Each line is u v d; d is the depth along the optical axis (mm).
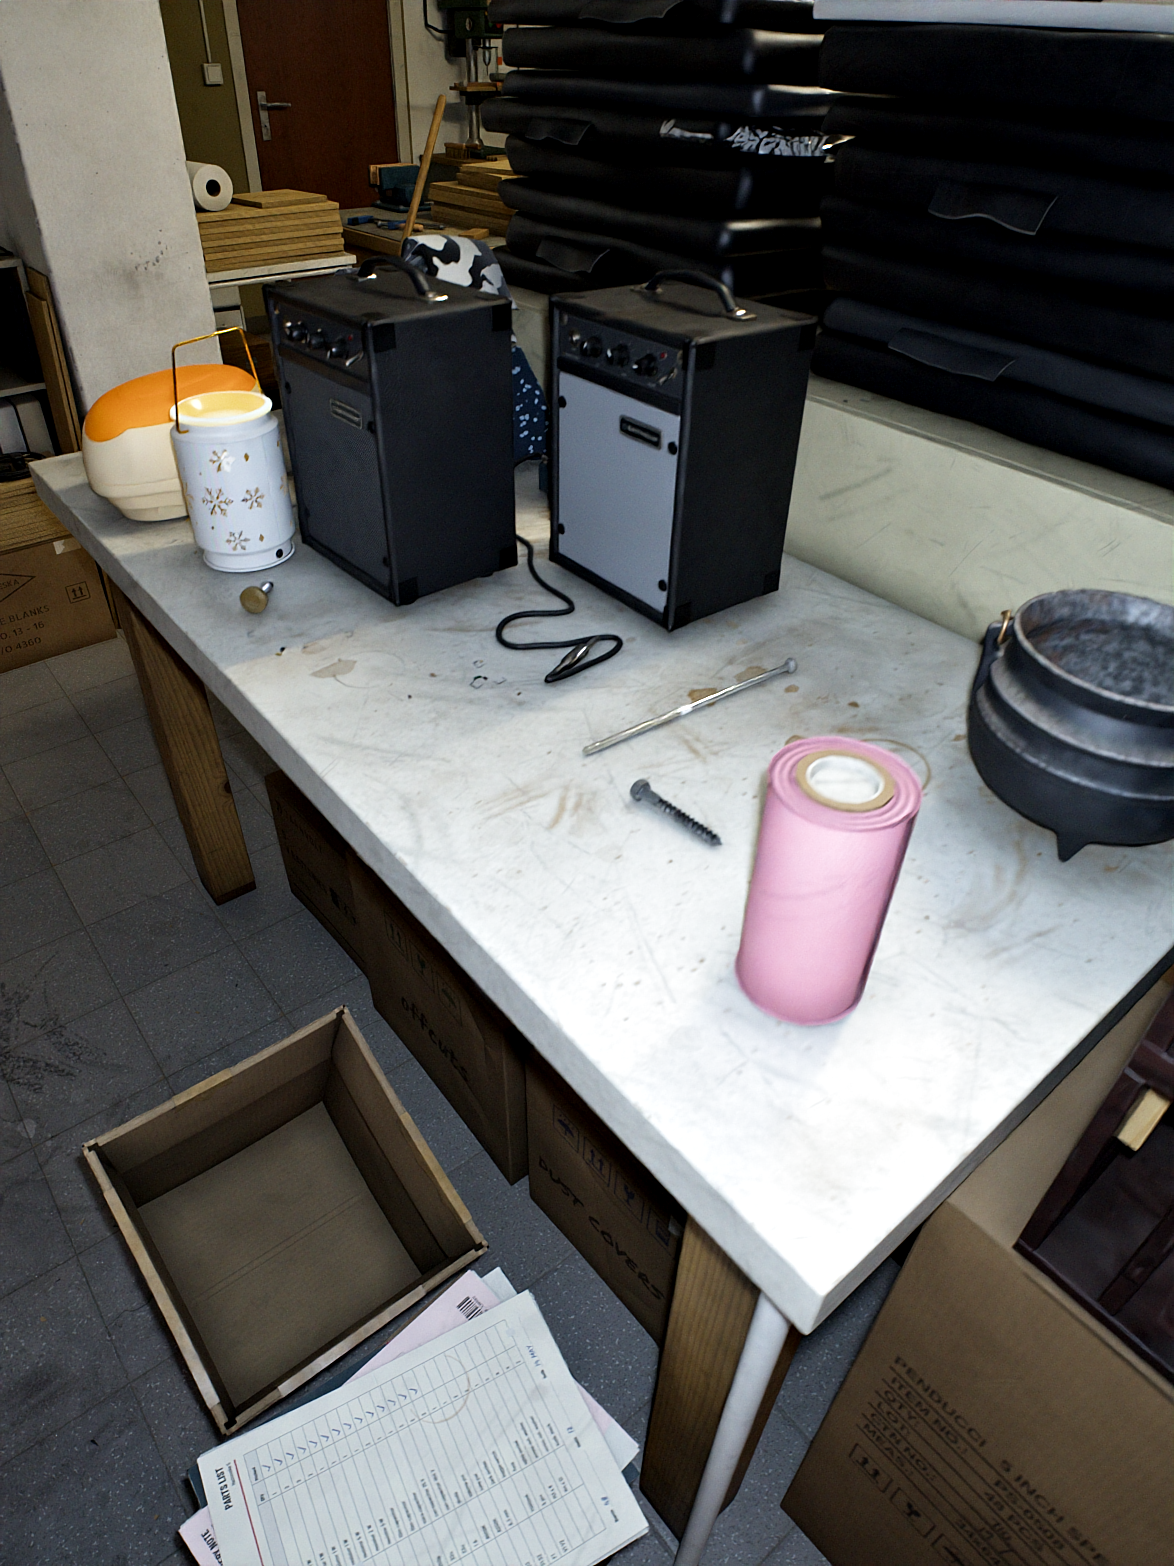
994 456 909
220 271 2569
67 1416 1098
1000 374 943
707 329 806
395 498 908
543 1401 796
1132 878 700
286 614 982
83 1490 1039
